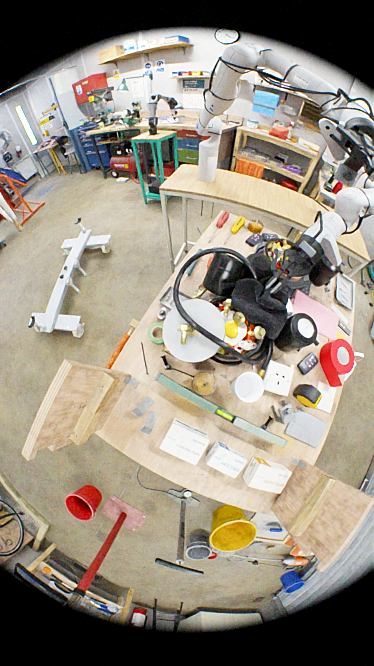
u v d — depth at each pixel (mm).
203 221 1736
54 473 953
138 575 609
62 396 210
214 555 727
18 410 1105
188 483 376
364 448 972
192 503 924
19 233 1872
